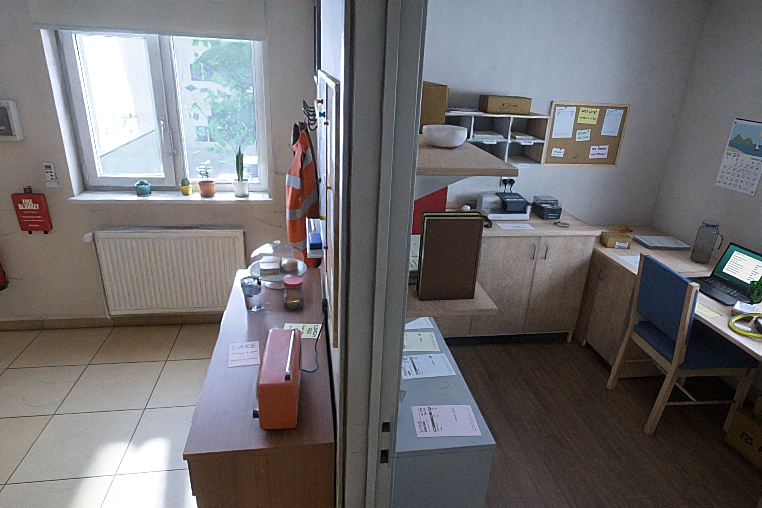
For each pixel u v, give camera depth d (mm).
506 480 2304
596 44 3194
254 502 1379
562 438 2585
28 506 2053
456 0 2955
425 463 1496
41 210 2990
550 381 3052
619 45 3221
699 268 2980
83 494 2120
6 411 2573
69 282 3242
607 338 3169
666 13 3189
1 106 2714
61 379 2840
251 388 1535
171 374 2934
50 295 3255
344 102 891
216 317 3502
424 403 1674
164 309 3283
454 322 3248
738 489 2321
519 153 3379
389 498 1278
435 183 1266
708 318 2367
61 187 3005
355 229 956
